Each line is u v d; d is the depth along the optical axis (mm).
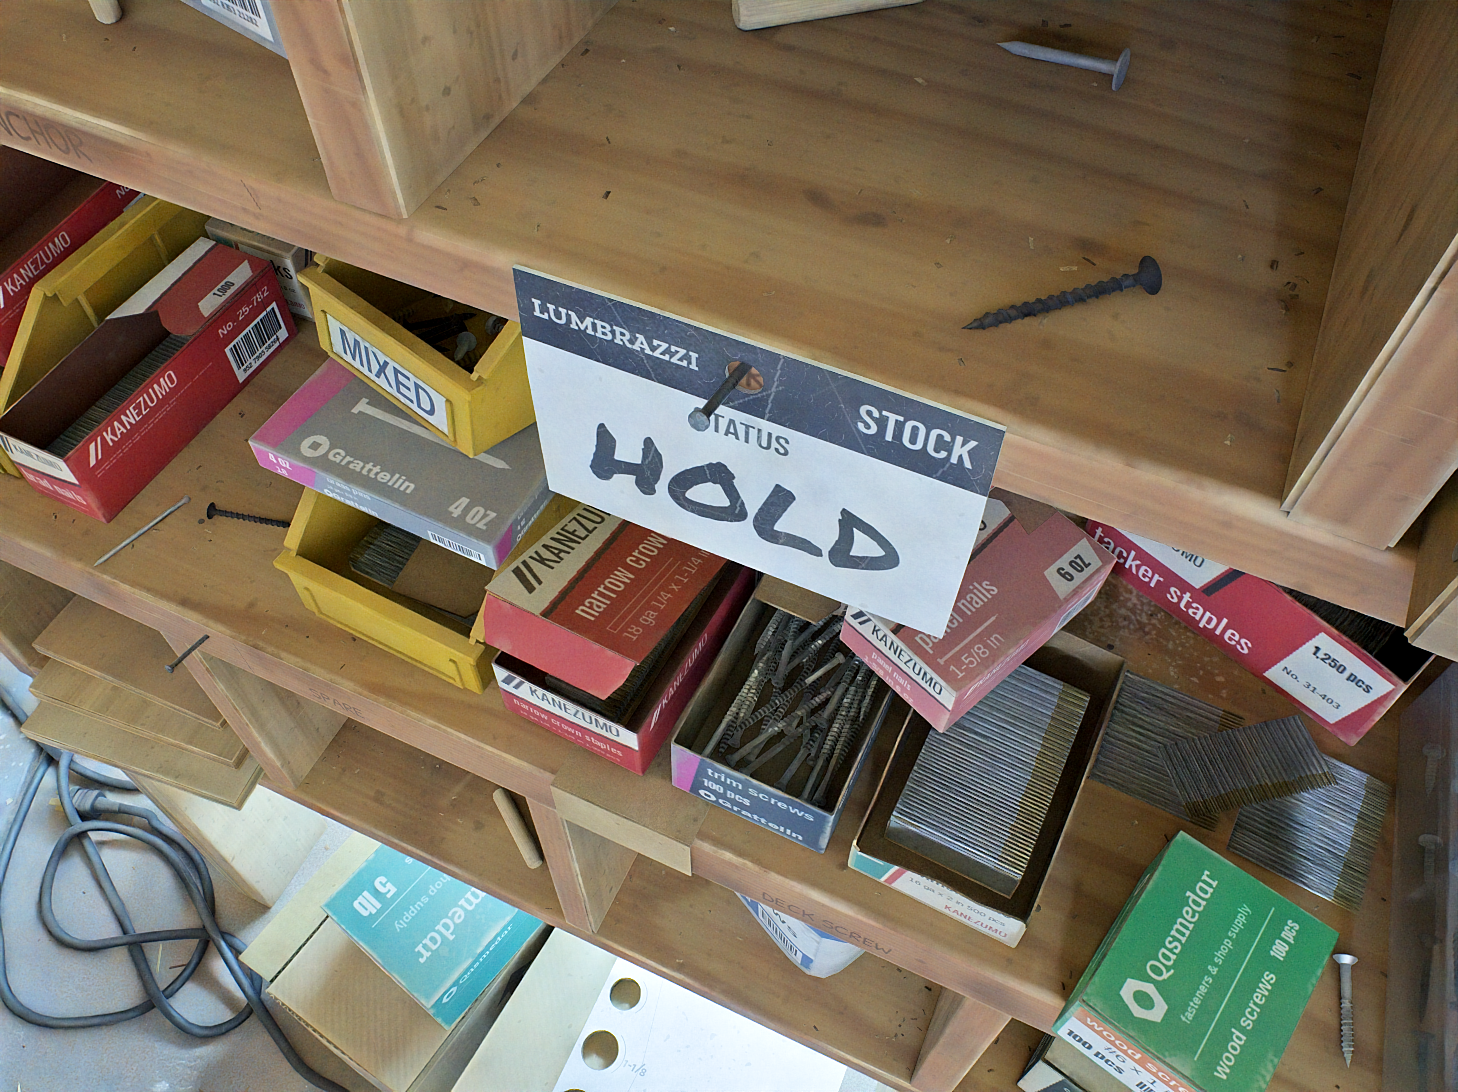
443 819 671
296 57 221
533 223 244
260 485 551
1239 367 223
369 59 217
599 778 465
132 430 528
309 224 257
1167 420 214
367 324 429
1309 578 210
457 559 508
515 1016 909
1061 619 452
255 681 606
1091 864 448
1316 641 459
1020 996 427
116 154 268
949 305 232
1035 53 280
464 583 501
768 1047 883
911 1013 612
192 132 261
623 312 232
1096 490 216
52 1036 1005
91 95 269
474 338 470
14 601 697
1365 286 201
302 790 680
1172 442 211
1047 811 457
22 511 540
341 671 493
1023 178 256
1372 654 472
